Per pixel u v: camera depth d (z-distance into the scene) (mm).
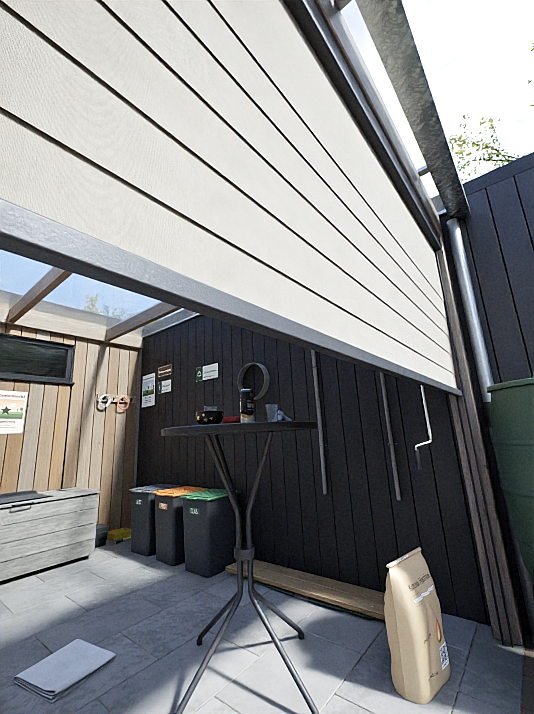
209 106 529
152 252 397
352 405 2421
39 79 325
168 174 436
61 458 3523
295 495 2613
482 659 1488
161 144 437
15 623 1988
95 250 317
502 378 1867
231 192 538
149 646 1701
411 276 1428
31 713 1308
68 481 3533
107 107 381
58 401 3604
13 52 310
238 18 637
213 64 554
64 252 294
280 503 2692
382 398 2288
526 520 1316
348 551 2275
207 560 2525
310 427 1496
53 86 335
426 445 2064
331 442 2484
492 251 1996
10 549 2614
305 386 2712
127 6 425
